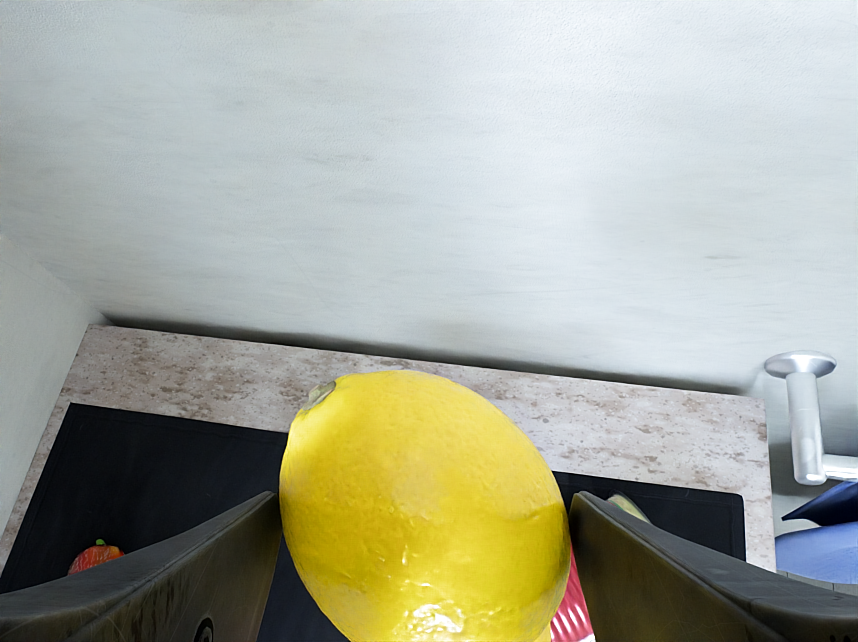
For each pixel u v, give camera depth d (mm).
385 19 220
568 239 326
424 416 121
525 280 373
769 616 64
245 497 446
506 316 420
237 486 450
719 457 426
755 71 214
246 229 370
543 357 474
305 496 120
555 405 454
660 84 226
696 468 424
